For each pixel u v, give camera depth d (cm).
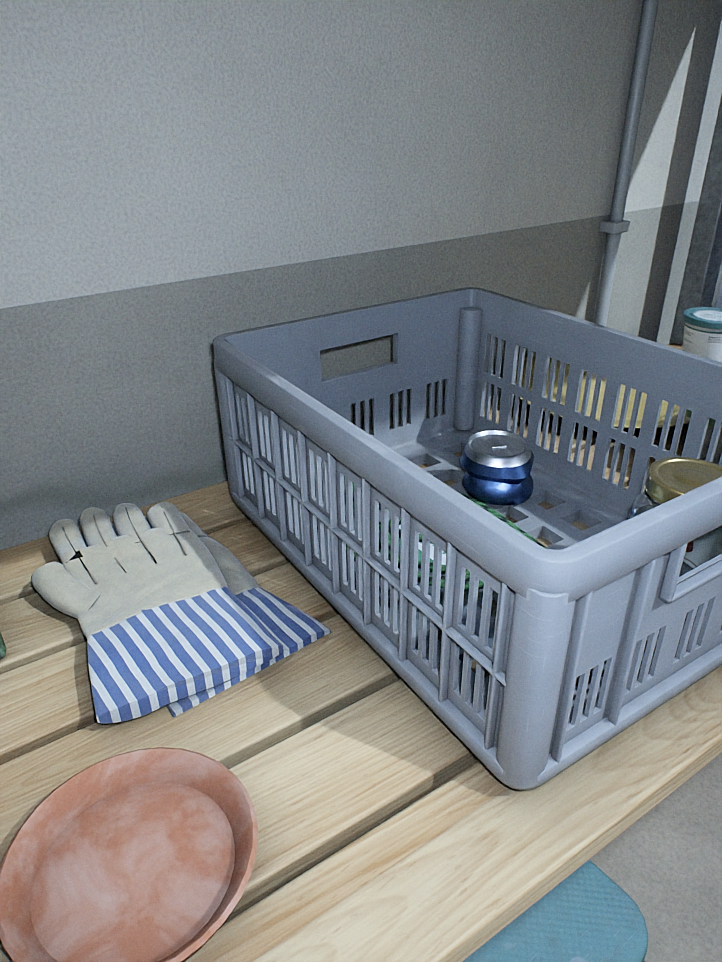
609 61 84.3
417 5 68.0
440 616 41.6
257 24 60.6
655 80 89.9
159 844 37.5
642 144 93.3
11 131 53.8
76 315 62.0
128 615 50.9
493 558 34.5
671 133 95.6
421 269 81.2
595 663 38.6
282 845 38.0
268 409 55.0
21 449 64.0
